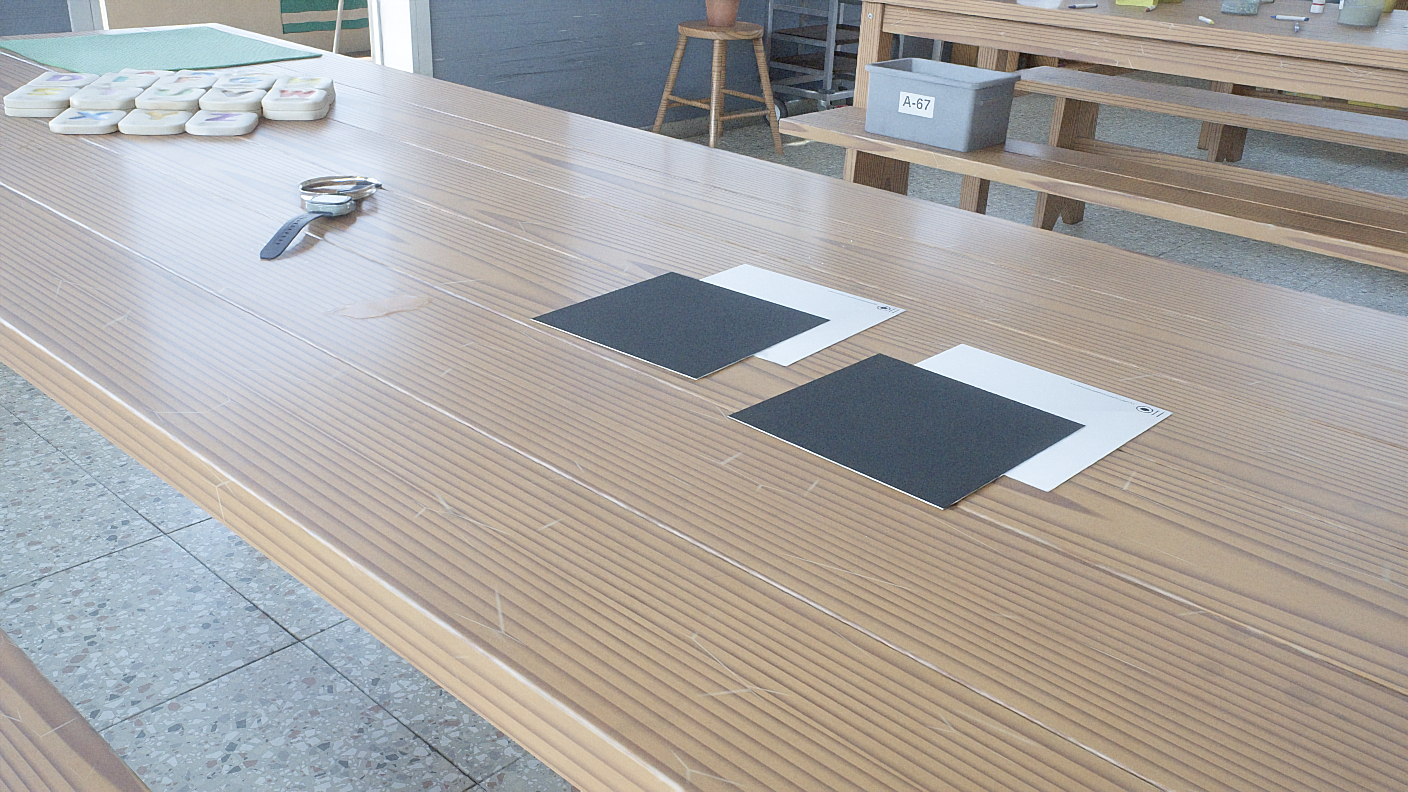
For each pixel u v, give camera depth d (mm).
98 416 734
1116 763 457
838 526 607
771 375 777
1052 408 746
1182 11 2765
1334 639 536
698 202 1146
